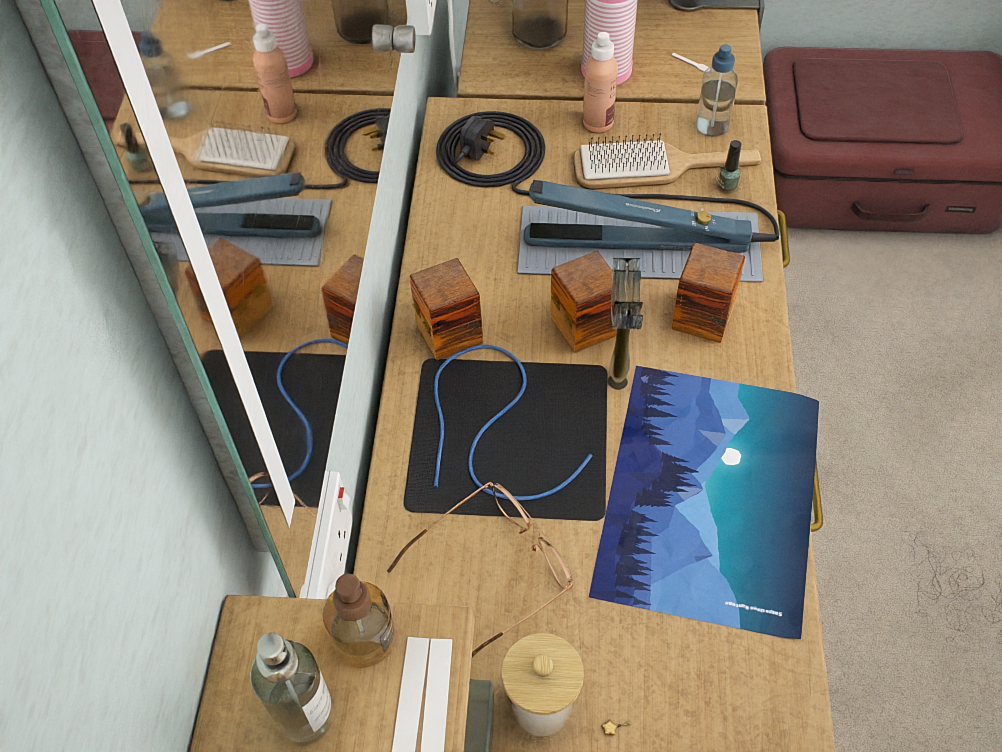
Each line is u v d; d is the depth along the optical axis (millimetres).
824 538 2012
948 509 2040
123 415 577
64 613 519
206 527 720
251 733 703
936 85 2384
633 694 1078
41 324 484
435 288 1261
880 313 2306
